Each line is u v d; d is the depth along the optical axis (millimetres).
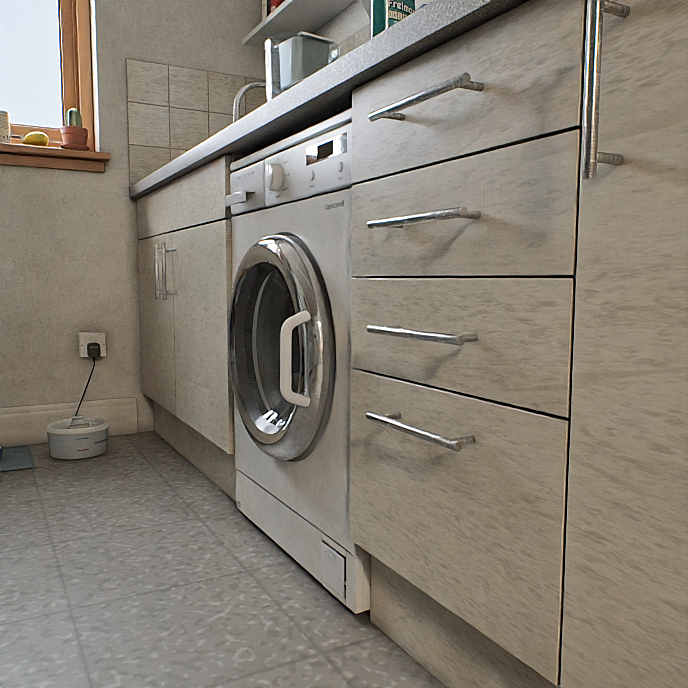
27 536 1480
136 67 2362
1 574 1289
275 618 1125
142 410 2490
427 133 845
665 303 562
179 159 1784
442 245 829
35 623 1107
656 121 561
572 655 672
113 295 2401
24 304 2264
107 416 2419
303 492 1265
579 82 631
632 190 585
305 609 1156
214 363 1677
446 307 827
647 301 577
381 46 885
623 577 613
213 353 1680
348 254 1068
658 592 581
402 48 842
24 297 2262
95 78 2337
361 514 1043
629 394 598
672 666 572
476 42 756
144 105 2387
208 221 1667
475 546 799
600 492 631
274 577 1280
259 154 1376
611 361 613
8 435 2266
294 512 1315
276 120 1220
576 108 635
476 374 783
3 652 1020
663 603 577
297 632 1081
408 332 828
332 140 1087
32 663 992
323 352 1118
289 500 1326
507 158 721
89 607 1161
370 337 994
